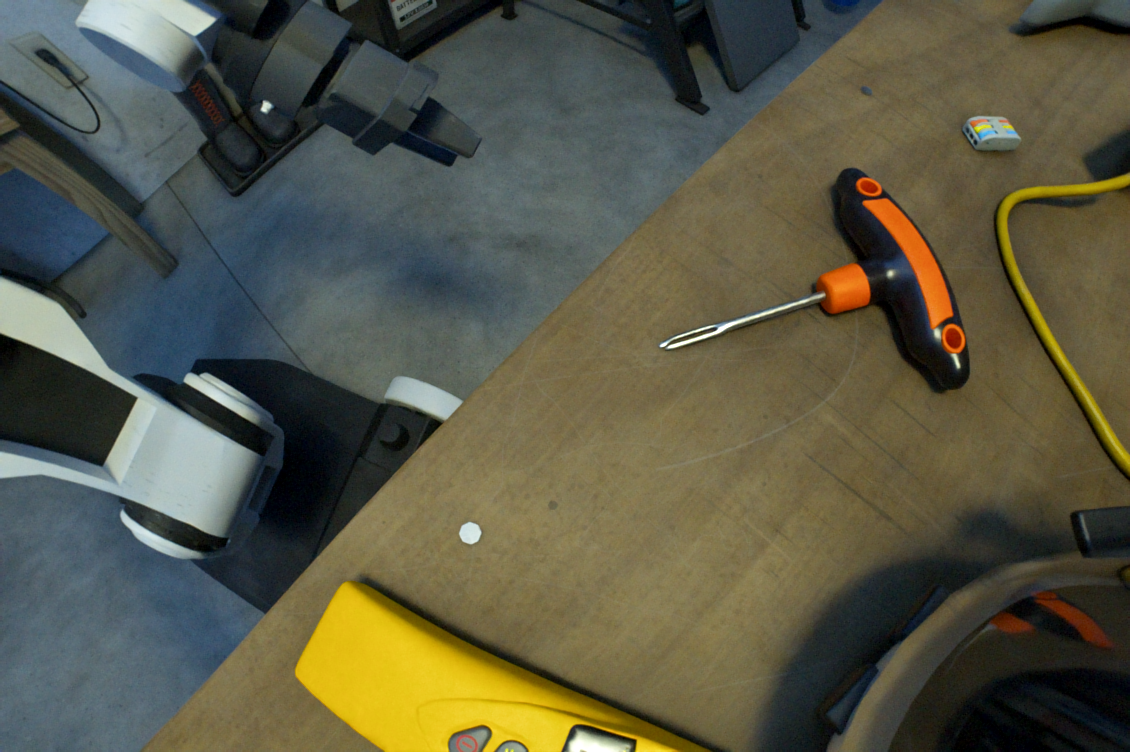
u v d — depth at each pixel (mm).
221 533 498
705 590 196
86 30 258
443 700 154
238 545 608
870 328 238
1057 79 328
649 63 1600
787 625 190
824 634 187
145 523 444
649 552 202
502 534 205
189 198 1434
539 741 148
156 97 1282
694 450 218
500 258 1311
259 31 294
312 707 175
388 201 1388
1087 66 336
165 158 1426
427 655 161
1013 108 310
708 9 1359
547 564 201
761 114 291
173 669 919
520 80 1569
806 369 231
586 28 1681
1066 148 296
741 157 277
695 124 1489
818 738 171
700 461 216
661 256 252
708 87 1556
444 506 209
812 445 218
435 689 156
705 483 212
